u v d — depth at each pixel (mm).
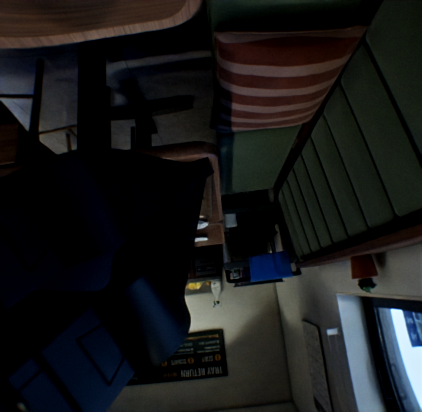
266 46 585
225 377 3104
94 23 251
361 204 830
